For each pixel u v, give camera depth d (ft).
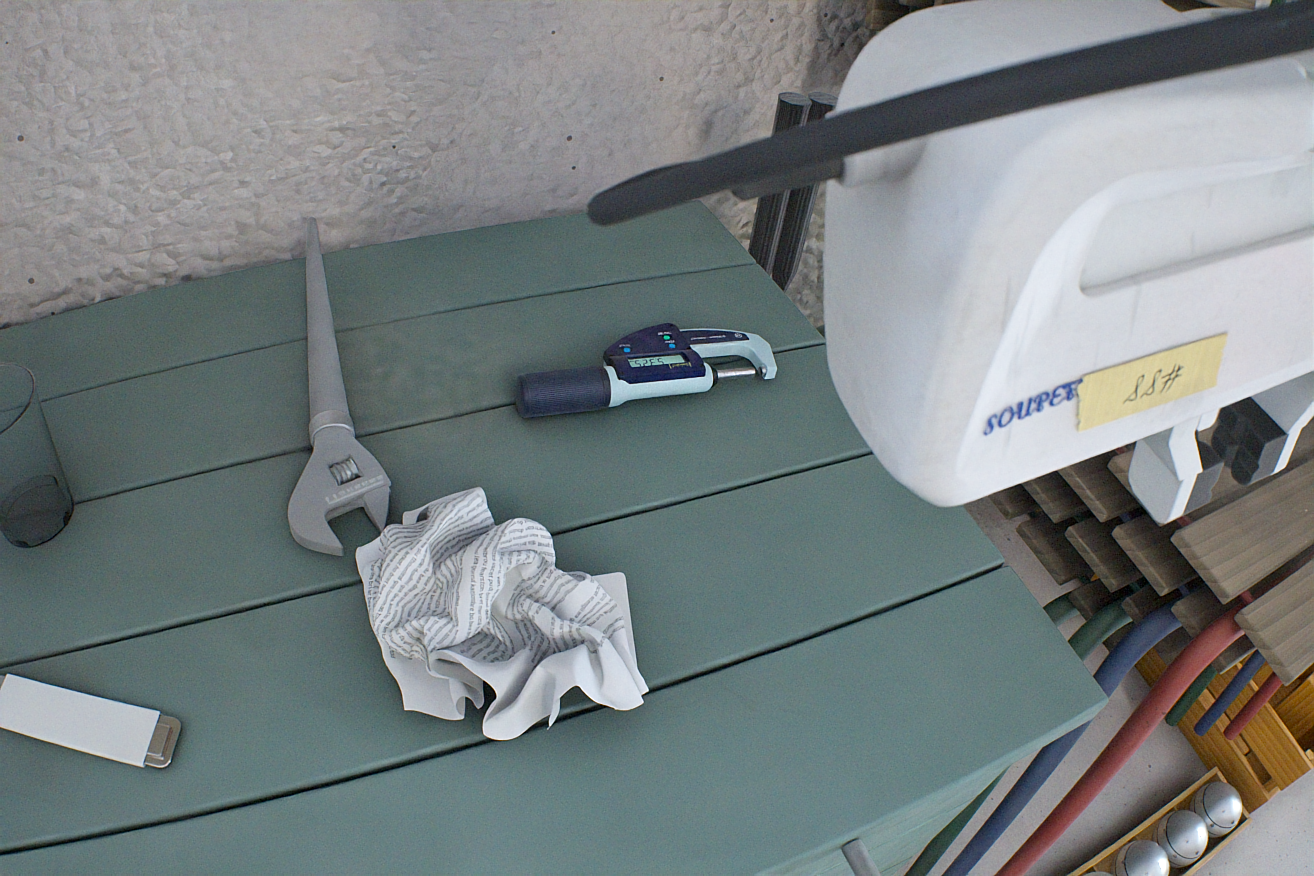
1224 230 0.387
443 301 1.916
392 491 1.519
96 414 1.567
